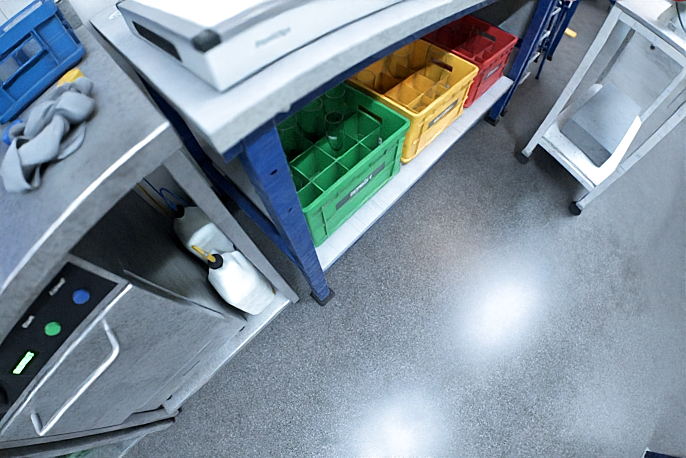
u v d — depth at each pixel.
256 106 0.232
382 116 0.778
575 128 1.008
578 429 0.766
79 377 0.355
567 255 1.067
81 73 0.294
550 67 1.668
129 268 0.381
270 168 0.340
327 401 0.903
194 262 0.878
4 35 0.204
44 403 0.307
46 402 0.310
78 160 0.223
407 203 1.209
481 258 1.089
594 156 0.993
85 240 0.303
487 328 0.973
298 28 0.239
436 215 1.179
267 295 0.883
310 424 0.871
